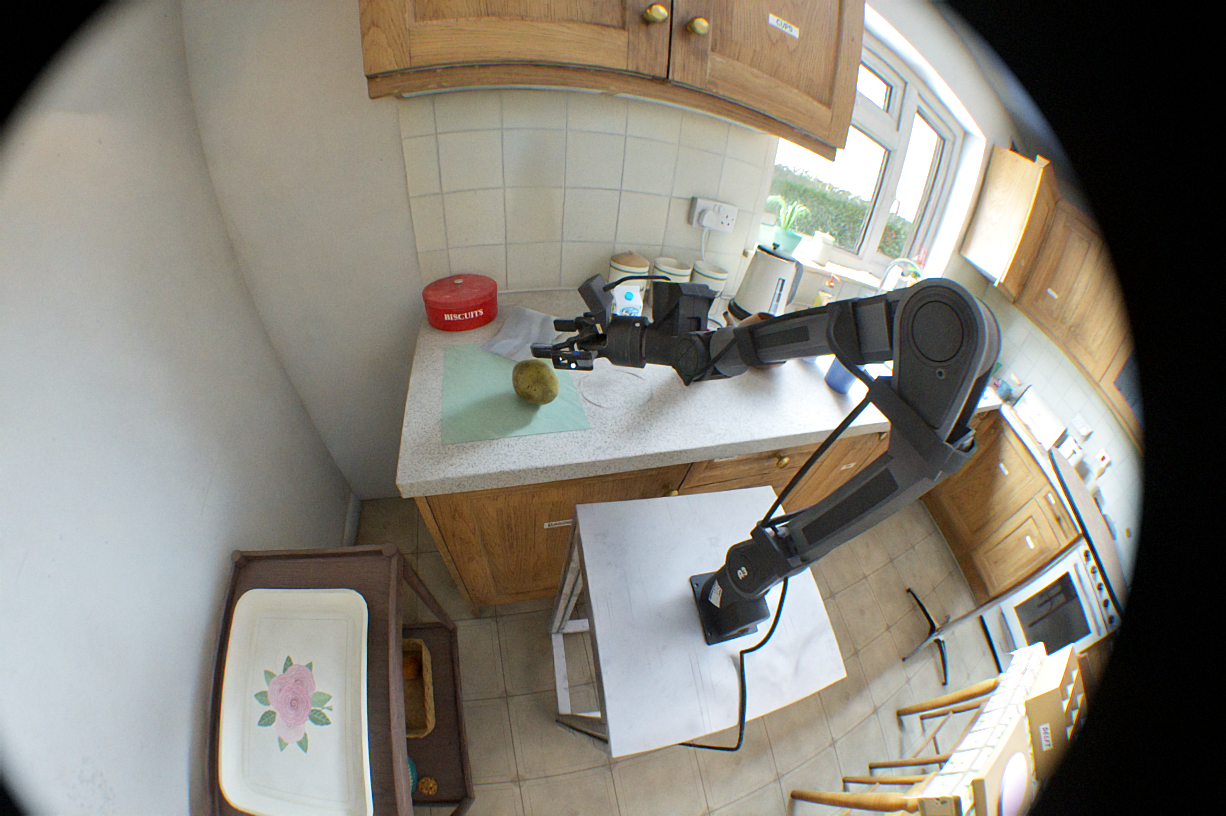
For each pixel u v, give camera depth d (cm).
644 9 22.9
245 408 75.3
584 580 47.2
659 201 74.5
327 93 43.3
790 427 55.9
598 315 45.1
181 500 49.8
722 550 45.6
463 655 110.5
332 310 86.1
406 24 23.2
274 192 57.3
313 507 109.3
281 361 94.0
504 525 69.6
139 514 38.1
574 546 54.0
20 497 14.1
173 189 37.3
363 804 32.1
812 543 23.3
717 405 59.5
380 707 43.6
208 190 48.5
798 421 57.1
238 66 29.5
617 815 71.7
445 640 103.0
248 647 46.8
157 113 23.2
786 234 81.2
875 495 16.9
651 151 63.9
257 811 25.9
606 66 31.4
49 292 16.4
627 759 84.8
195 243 49.4
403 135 55.5
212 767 29.6
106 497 30.9
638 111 55.8
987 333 6.9
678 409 58.6
